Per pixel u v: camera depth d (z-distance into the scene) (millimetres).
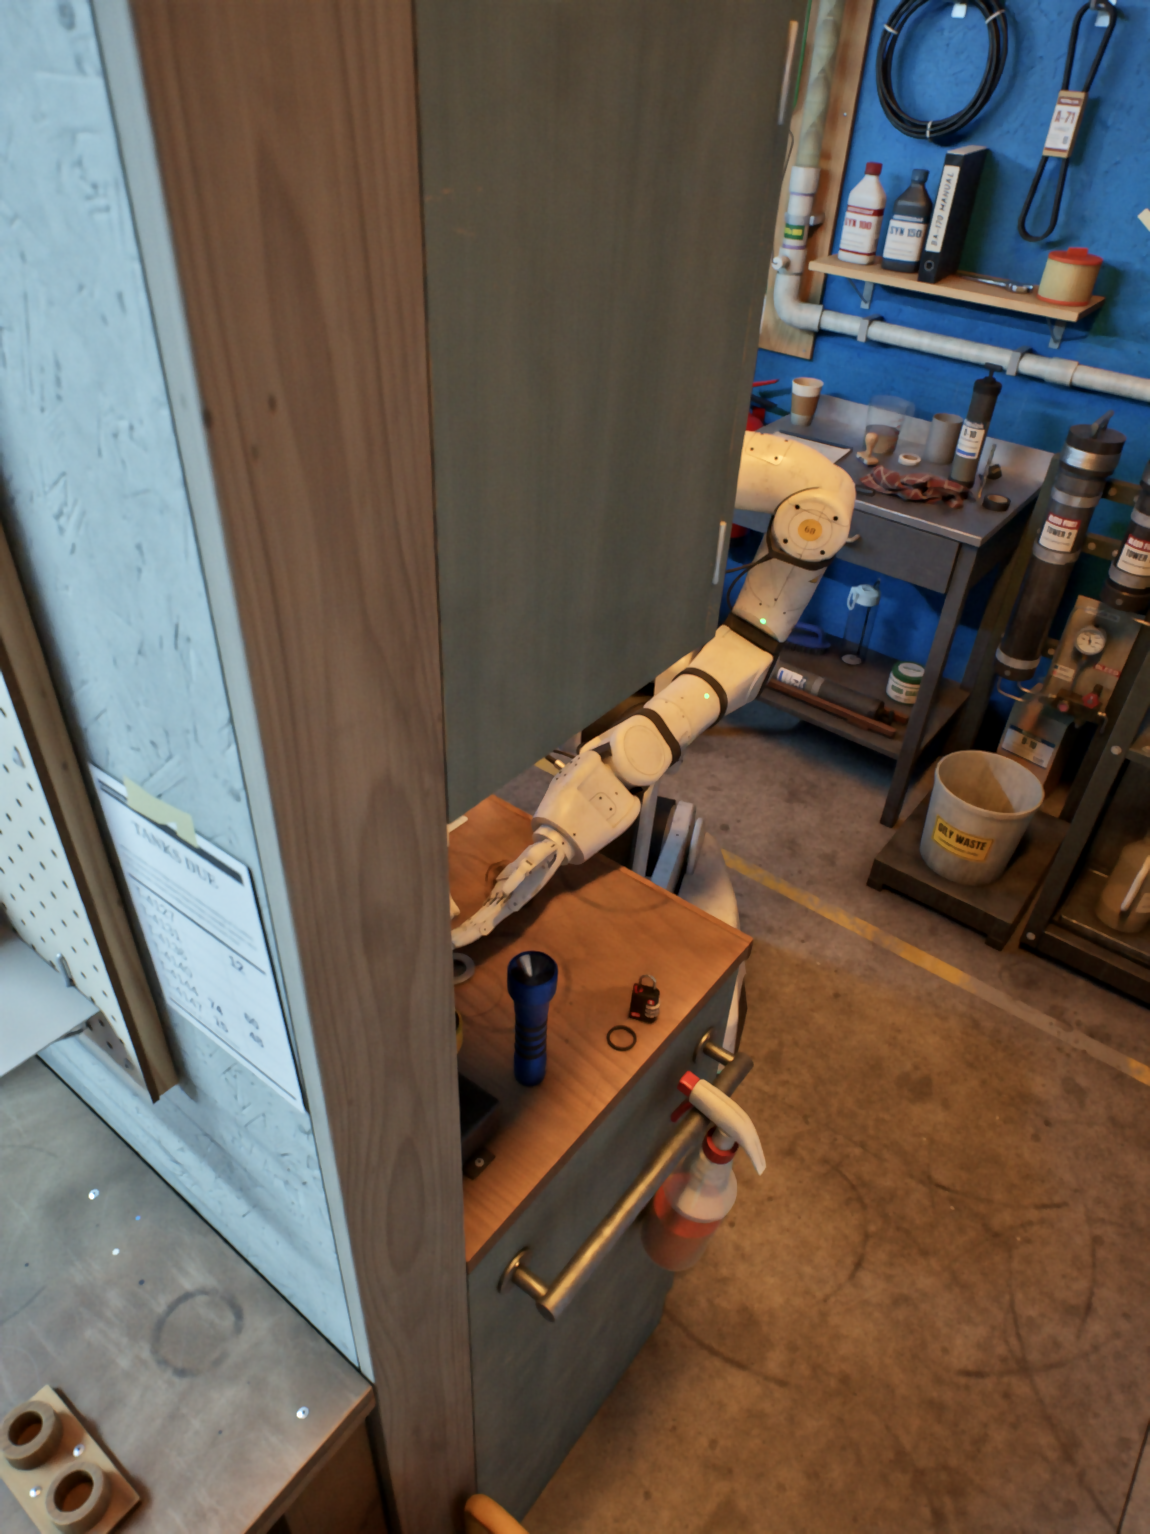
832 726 2742
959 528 2278
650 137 477
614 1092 1027
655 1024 1097
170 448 371
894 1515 1517
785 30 527
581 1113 1006
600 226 474
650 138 477
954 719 2976
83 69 304
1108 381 2379
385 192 370
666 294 538
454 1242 836
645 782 1251
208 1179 853
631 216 489
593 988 1132
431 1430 985
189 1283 878
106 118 308
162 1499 754
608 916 1221
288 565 405
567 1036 1079
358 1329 777
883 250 2624
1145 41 2120
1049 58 2231
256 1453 780
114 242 334
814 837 2735
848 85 2480
